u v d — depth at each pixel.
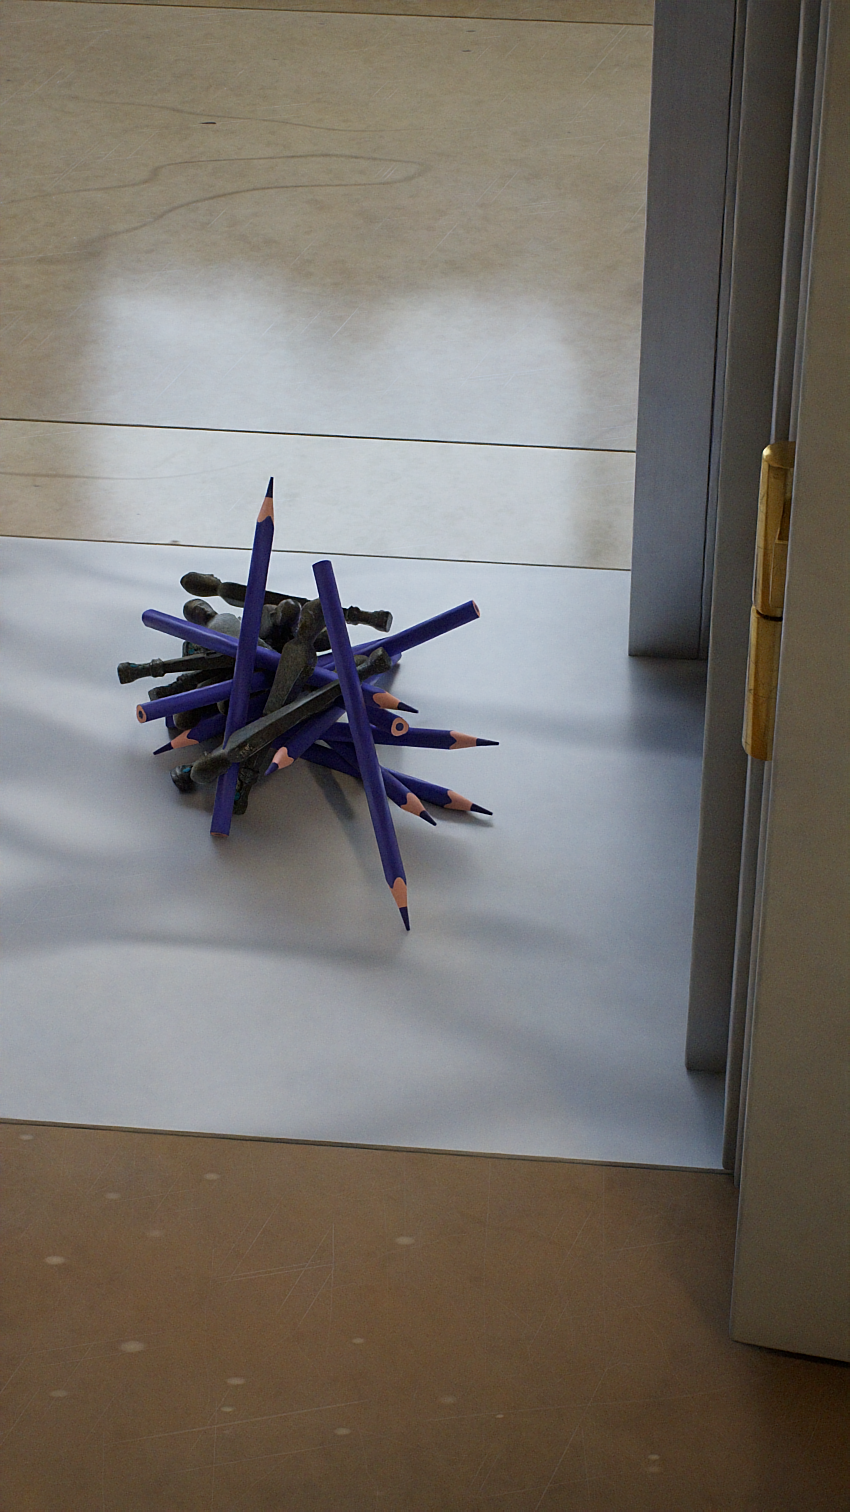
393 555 1.250
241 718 1.116
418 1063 1.023
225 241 1.450
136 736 1.159
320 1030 1.035
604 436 1.318
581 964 1.060
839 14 0.676
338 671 1.087
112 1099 1.010
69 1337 0.932
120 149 1.521
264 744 1.101
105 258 1.438
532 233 1.454
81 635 1.209
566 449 1.310
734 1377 0.919
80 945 1.068
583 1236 0.963
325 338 1.381
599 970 1.057
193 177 1.499
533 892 1.089
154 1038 1.032
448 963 1.060
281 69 1.588
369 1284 0.948
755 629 0.837
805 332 0.723
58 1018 1.040
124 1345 0.930
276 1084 1.015
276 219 1.466
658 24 1.046
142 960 1.062
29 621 1.216
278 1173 0.984
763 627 0.834
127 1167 0.987
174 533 1.263
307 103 1.559
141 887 1.092
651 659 1.195
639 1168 0.987
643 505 1.157
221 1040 1.031
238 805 1.118
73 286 1.418
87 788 1.135
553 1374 0.920
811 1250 0.889
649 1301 0.942
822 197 0.701
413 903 1.085
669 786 1.134
